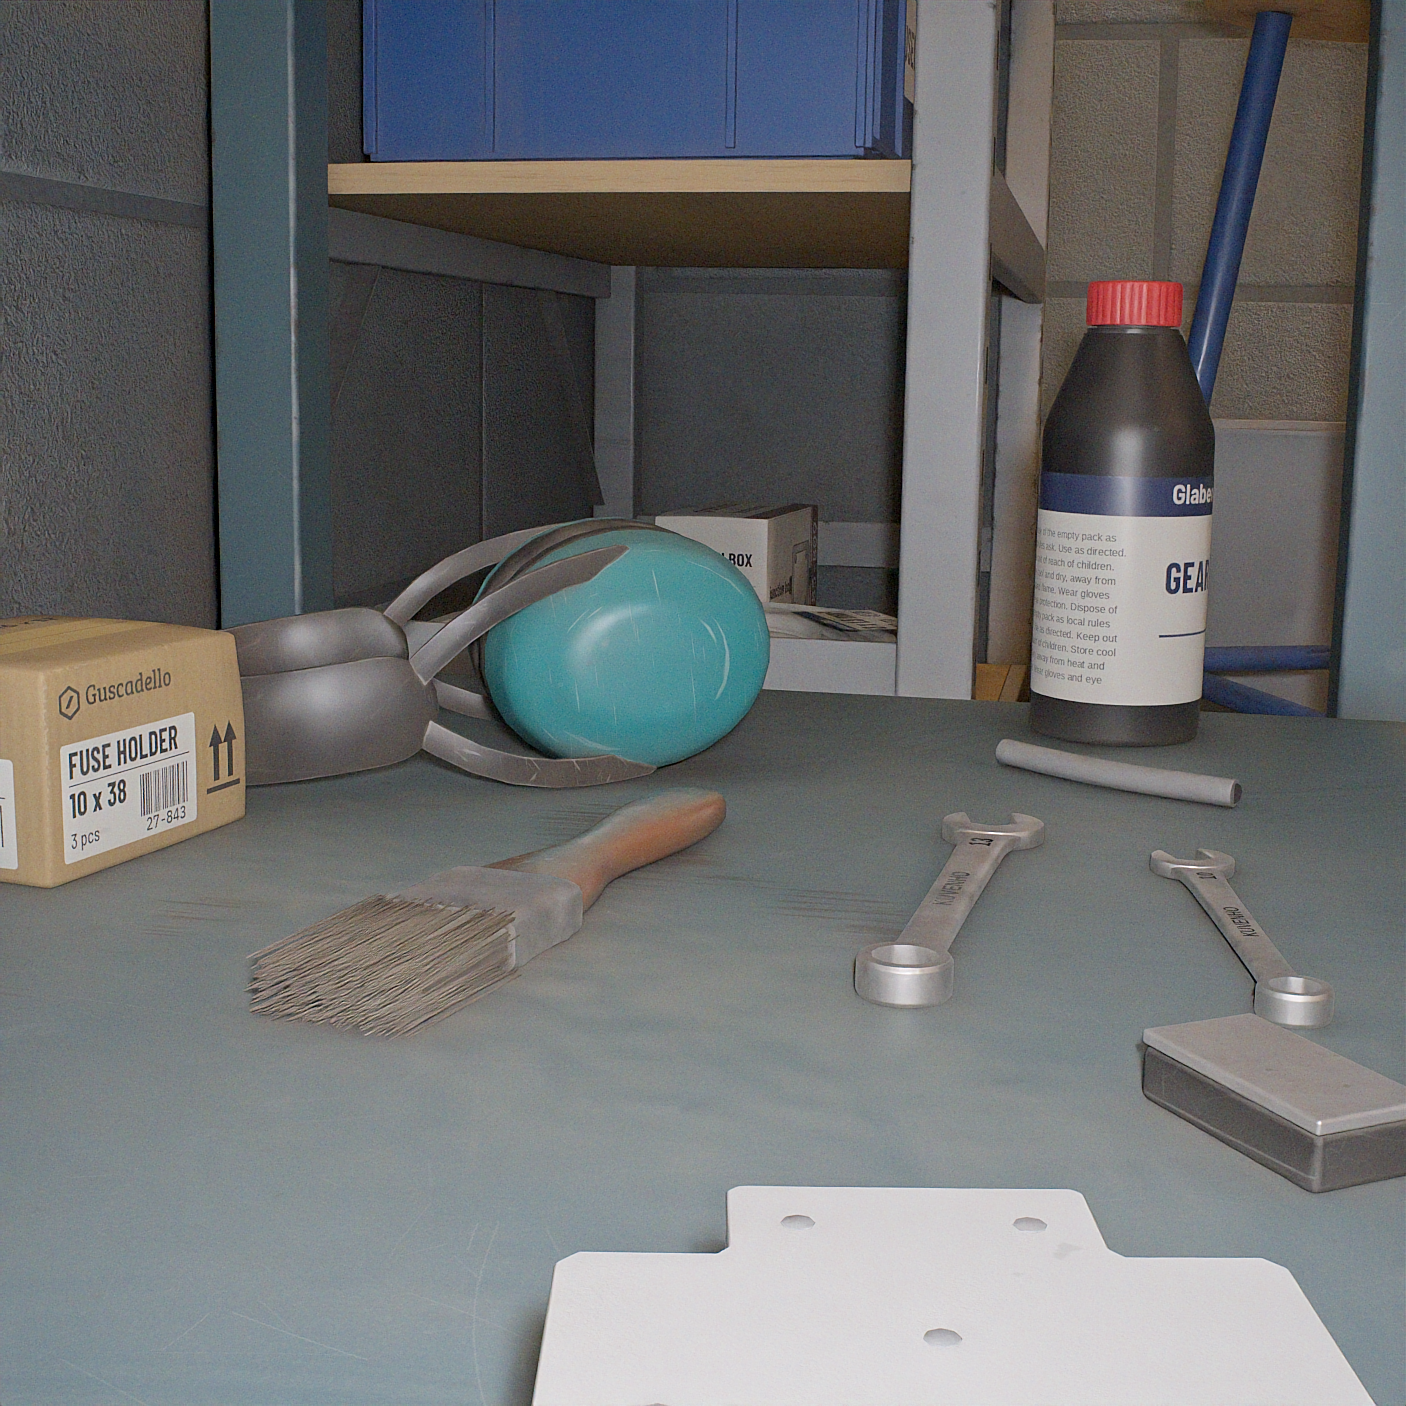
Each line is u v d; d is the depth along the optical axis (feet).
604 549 2.039
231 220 2.766
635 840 1.693
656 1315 0.680
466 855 1.768
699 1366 0.645
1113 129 5.514
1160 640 2.307
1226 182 3.719
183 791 1.785
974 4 2.944
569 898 1.492
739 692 2.089
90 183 2.884
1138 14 5.446
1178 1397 0.628
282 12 2.701
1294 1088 1.093
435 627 3.346
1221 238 3.733
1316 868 1.769
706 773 2.142
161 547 3.172
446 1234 0.996
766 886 1.680
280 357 2.785
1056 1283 0.708
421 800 1.987
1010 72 5.330
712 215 3.698
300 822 1.882
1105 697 2.320
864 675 3.204
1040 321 5.423
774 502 5.415
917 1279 0.710
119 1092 1.179
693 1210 1.030
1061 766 2.124
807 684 3.226
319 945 1.336
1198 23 5.421
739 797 2.026
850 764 2.204
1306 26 3.770
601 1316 0.679
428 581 2.358
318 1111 1.157
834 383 5.798
